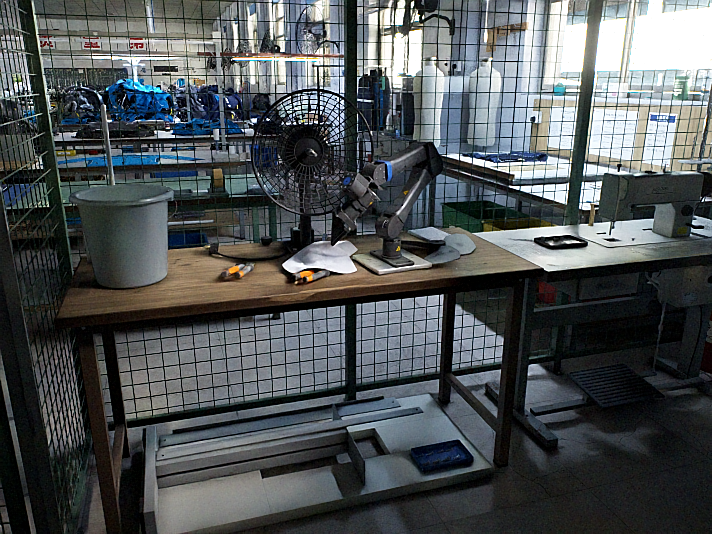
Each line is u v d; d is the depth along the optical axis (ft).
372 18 26.528
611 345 9.822
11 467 4.483
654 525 6.250
